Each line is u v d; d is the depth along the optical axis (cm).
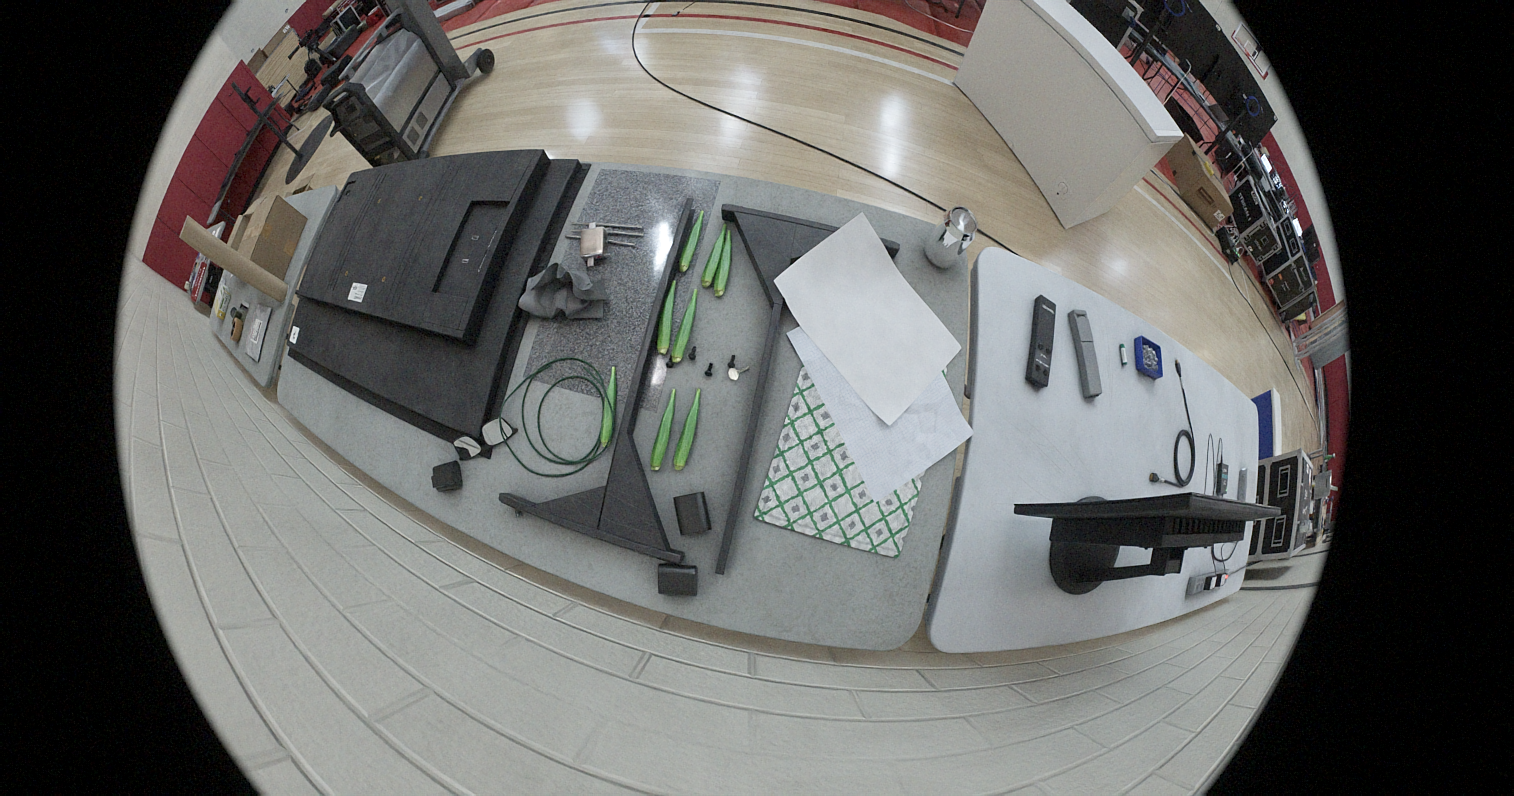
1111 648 52.9
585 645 48.5
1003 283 71.2
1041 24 96.7
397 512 66.1
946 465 64.4
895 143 165.7
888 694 48.4
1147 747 13.1
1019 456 64.0
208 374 46.8
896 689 50.2
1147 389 64.9
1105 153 107.0
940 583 60.9
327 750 7.9
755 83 176.0
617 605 68.9
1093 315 69.3
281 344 79.6
